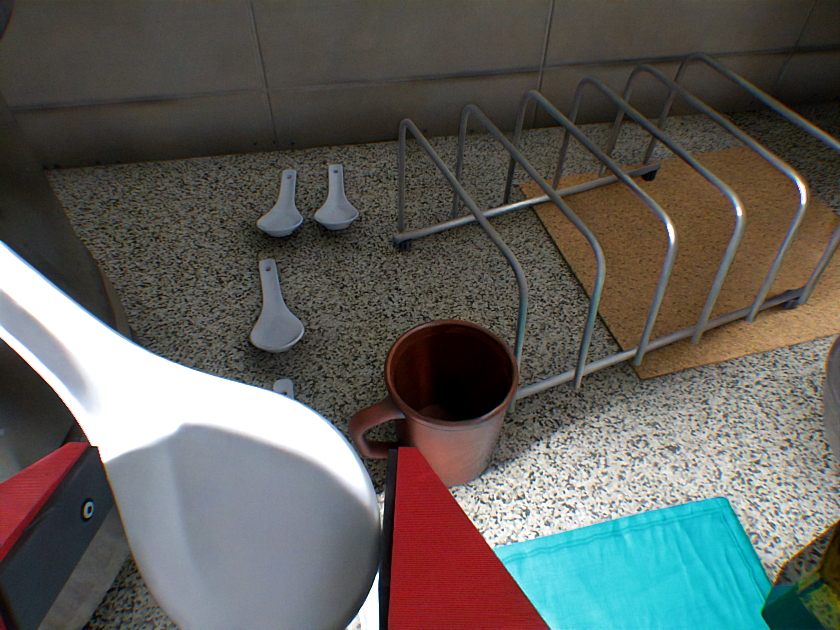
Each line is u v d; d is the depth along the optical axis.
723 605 0.383
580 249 0.594
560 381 0.478
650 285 0.563
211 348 0.517
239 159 0.695
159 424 0.129
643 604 0.383
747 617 0.379
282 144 0.705
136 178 0.671
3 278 0.143
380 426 0.468
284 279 0.570
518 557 0.402
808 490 0.435
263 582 0.111
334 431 0.116
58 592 0.107
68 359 0.137
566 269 0.580
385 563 0.095
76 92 0.626
